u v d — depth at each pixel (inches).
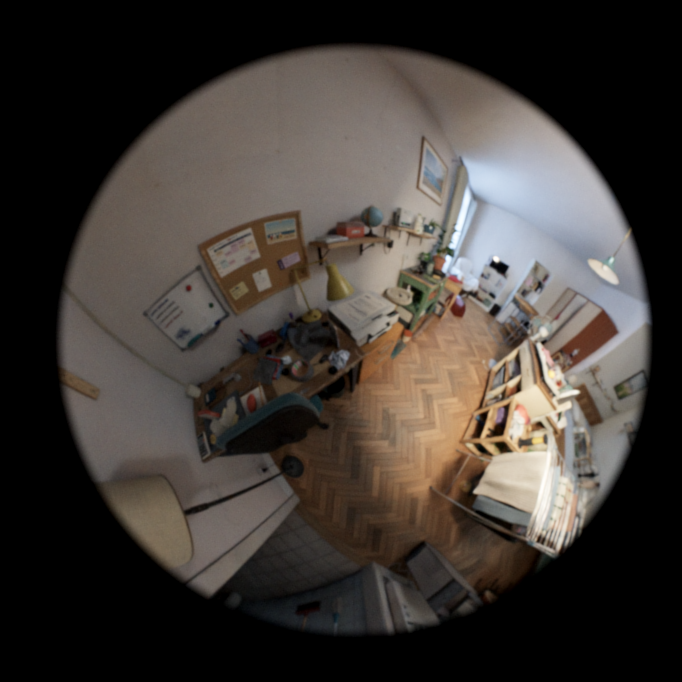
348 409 44.26
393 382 51.06
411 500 20.65
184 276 7.93
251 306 21.18
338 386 49.74
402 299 48.76
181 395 12.04
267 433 11.76
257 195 8.88
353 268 34.50
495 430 23.20
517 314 58.94
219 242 9.82
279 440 13.78
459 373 52.17
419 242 45.55
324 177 12.08
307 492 23.25
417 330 66.60
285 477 25.74
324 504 20.77
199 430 11.31
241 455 19.36
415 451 33.18
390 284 53.22
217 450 10.45
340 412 43.46
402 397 46.92
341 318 31.54
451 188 27.44
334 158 9.23
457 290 57.08
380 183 17.67
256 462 22.22
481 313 87.96
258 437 10.87
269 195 10.07
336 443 36.18
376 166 13.26
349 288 19.80
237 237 11.54
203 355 17.16
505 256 54.30
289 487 23.07
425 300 48.44
